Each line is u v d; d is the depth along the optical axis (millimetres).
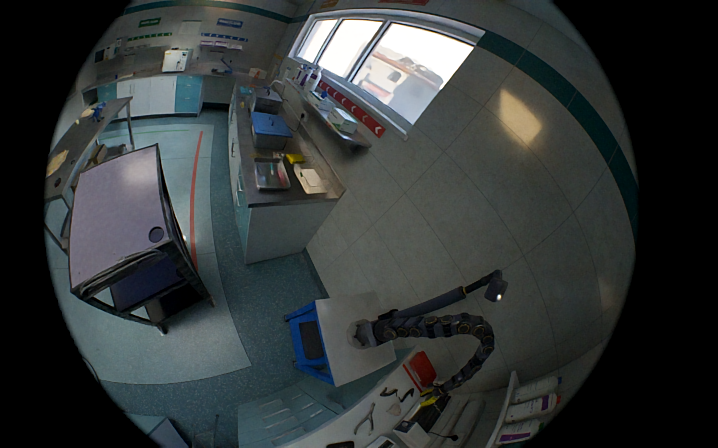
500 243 528
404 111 938
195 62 1706
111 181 291
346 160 1195
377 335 598
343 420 353
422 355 699
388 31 857
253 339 1041
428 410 394
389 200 961
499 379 376
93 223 175
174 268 596
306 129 1575
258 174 1018
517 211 466
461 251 669
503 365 395
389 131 905
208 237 1370
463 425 244
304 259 1800
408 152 837
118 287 307
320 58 1526
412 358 683
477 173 589
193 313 898
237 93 1687
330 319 749
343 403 484
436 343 739
